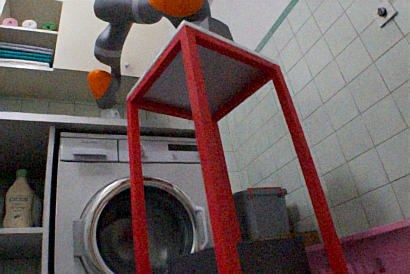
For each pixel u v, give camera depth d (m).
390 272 0.700
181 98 1.030
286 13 1.643
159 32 1.975
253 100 1.926
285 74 1.638
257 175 1.848
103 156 1.112
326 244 0.697
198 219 1.093
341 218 1.243
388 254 0.705
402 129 1.013
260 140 1.835
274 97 1.723
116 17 1.246
